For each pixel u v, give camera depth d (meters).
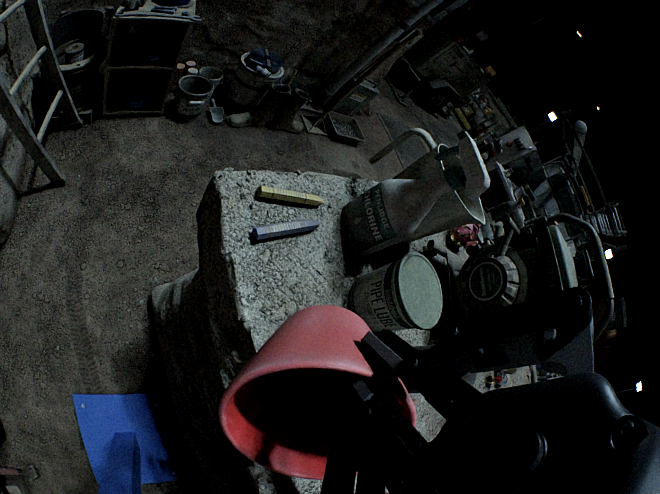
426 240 0.648
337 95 1.950
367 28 1.417
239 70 1.339
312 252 0.435
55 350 0.740
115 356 0.913
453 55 2.760
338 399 0.203
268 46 1.441
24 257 0.717
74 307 0.848
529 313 0.064
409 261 0.388
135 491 0.431
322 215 0.469
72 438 0.654
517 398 0.052
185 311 0.713
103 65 0.968
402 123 3.104
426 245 0.642
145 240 1.122
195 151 1.381
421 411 0.490
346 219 0.482
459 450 0.055
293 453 0.157
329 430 0.176
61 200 0.878
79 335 0.833
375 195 0.425
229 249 0.358
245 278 0.360
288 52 1.564
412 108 3.615
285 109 1.585
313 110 2.042
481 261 0.489
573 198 3.385
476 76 3.237
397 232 0.403
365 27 1.409
